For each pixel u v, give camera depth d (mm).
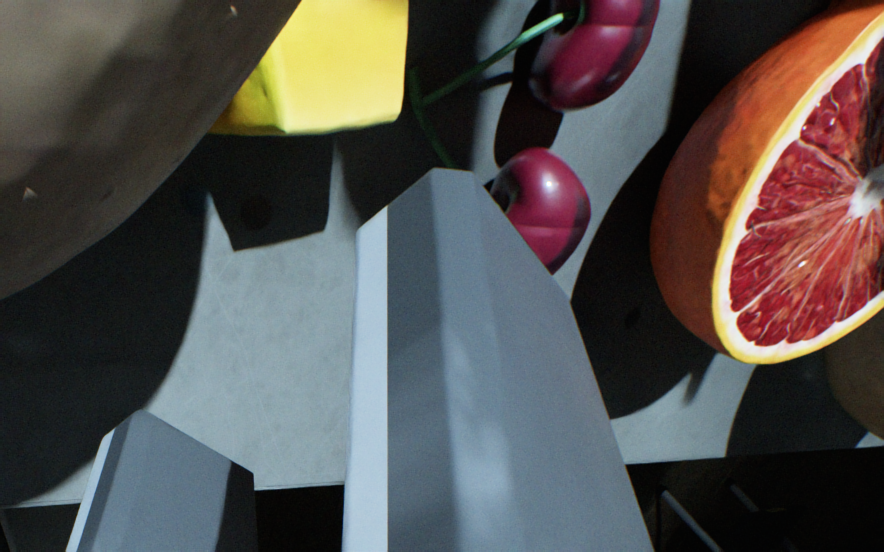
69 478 142
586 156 149
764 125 122
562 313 52
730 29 146
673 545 2307
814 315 152
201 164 116
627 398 208
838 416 277
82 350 127
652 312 189
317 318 144
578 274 169
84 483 144
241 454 157
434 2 117
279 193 125
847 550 3107
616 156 153
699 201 134
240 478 81
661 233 147
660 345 200
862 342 198
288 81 91
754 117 124
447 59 124
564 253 133
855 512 2862
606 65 115
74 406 133
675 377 212
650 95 147
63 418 133
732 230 131
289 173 124
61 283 118
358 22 91
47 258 52
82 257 117
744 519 1851
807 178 128
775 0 146
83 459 140
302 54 90
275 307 138
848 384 209
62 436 135
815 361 243
